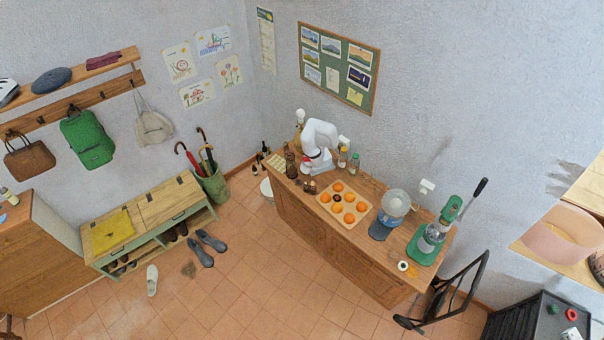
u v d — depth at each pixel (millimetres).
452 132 1007
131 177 1543
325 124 1311
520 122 770
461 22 848
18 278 685
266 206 2091
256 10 1850
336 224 1197
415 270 922
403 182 1328
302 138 1265
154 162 1683
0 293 582
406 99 1141
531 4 649
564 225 878
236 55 2045
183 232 1652
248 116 2351
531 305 771
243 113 2291
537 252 813
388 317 1182
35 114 948
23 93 826
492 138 871
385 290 1136
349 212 1249
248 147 2472
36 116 954
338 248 1338
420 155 1178
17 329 614
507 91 784
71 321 819
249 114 2354
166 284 1295
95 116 1216
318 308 1272
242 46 2069
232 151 2315
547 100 678
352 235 1132
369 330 1111
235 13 1922
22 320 675
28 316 691
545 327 589
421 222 1167
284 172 1527
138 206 1512
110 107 1343
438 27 922
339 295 1361
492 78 817
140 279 1274
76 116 1108
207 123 2004
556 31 610
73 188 1183
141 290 1198
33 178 958
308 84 1676
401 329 1092
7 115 825
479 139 916
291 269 1552
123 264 1238
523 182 799
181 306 1168
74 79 990
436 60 971
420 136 1144
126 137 1468
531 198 780
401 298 1021
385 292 1148
